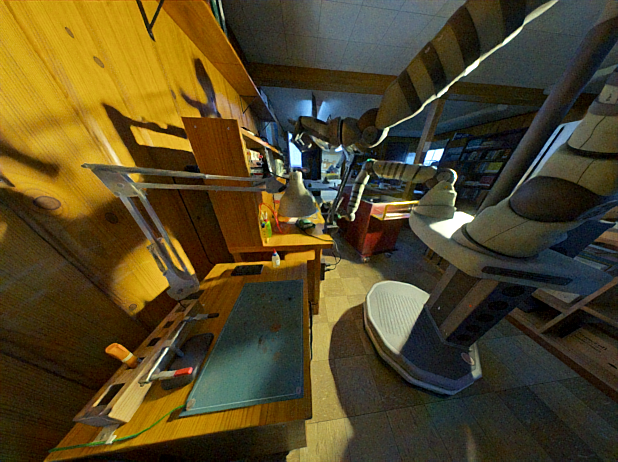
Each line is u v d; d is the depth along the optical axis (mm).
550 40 1191
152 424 241
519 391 752
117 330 418
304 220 907
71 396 334
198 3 565
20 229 280
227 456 455
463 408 696
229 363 315
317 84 1674
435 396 672
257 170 687
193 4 568
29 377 285
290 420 248
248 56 1423
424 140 2093
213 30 677
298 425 333
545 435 629
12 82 276
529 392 750
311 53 1372
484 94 1857
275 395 273
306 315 422
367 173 875
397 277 1523
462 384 605
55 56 326
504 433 632
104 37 409
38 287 297
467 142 3452
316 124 339
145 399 267
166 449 309
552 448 599
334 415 670
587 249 1007
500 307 568
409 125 3614
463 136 3756
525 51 1306
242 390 278
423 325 826
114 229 418
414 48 1294
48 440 303
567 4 932
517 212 336
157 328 333
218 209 629
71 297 338
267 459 567
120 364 423
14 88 278
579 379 800
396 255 1907
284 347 345
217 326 389
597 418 674
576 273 329
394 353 706
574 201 259
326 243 785
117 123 432
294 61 1480
